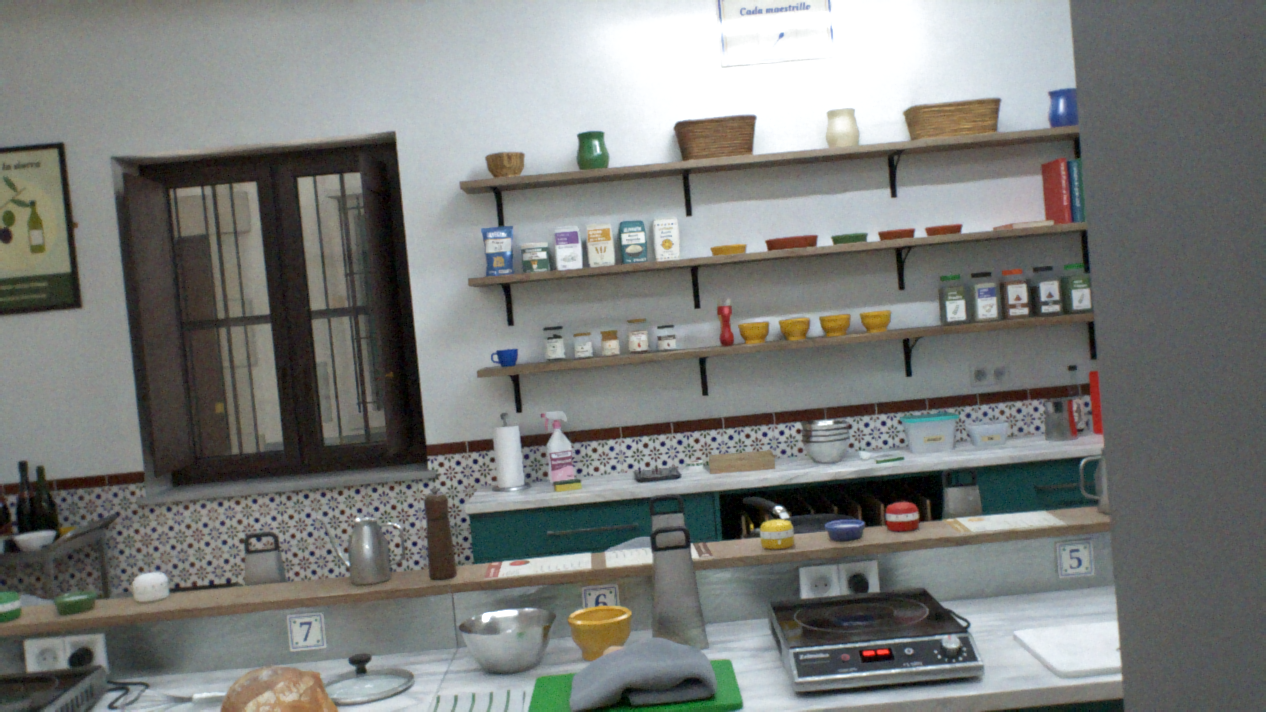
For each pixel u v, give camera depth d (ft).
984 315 15.063
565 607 7.851
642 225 15.033
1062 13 15.449
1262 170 0.786
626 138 15.426
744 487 14.013
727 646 7.324
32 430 15.449
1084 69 1.058
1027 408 15.600
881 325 15.011
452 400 15.512
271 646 7.833
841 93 15.445
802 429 14.998
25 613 8.019
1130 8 0.957
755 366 15.553
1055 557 7.886
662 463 15.557
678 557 7.331
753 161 14.739
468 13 15.341
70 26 15.276
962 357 15.587
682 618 7.312
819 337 15.154
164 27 15.293
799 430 15.567
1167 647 0.997
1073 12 1.071
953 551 7.875
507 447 14.851
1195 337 0.899
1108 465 1.086
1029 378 15.609
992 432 15.040
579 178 14.772
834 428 14.597
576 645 7.652
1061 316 14.770
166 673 7.829
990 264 15.550
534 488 14.867
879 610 7.006
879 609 7.028
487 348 15.495
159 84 15.317
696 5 15.379
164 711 7.053
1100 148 1.040
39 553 13.784
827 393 15.579
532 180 14.708
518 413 15.530
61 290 15.363
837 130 14.923
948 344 15.579
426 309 15.466
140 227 15.141
